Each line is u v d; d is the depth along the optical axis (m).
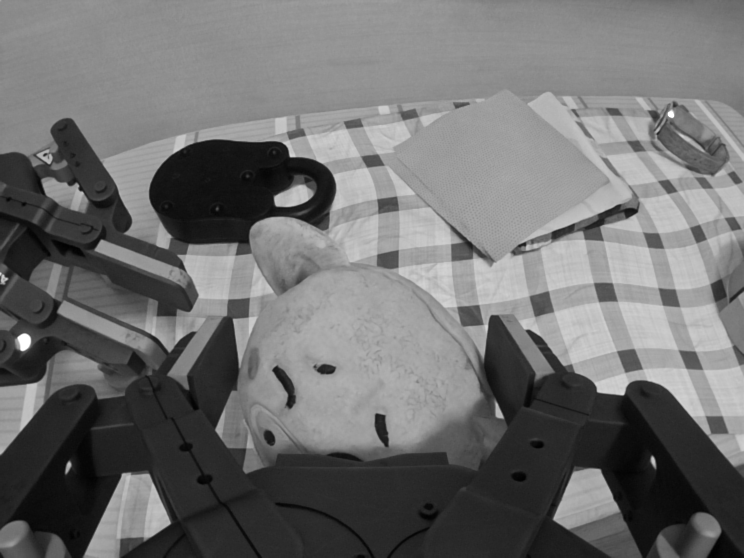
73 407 0.085
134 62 0.400
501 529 0.052
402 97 0.486
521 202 0.296
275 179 0.321
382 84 0.469
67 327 0.135
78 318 0.133
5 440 0.233
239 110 0.474
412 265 0.299
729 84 0.481
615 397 0.098
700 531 0.054
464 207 0.309
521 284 0.290
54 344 0.138
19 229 0.146
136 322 0.281
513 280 0.292
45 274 0.304
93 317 0.134
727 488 0.060
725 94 0.496
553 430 0.074
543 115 0.349
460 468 0.075
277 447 0.124
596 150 0.332
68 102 0.420
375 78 0.462
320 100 0.477
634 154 0.360
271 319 0.136
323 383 0.118
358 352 0.122
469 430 0.123
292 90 0.462
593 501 0.214
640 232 0.312
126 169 0.362
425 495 0.068
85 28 0.356
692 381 0.246
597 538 0.913
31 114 0.420
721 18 0.399
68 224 0.148
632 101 0.406
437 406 0.120
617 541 0.903
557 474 0.063
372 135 0.370
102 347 0.134
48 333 0.132
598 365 0.257
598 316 0.275
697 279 0.288
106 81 0.411
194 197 0.297
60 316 0.136
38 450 0.071
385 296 0.135
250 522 0.053
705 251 0.301
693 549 0.054
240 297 0.289
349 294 0.133
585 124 0.380
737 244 0.303
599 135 0.372
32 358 0.132
